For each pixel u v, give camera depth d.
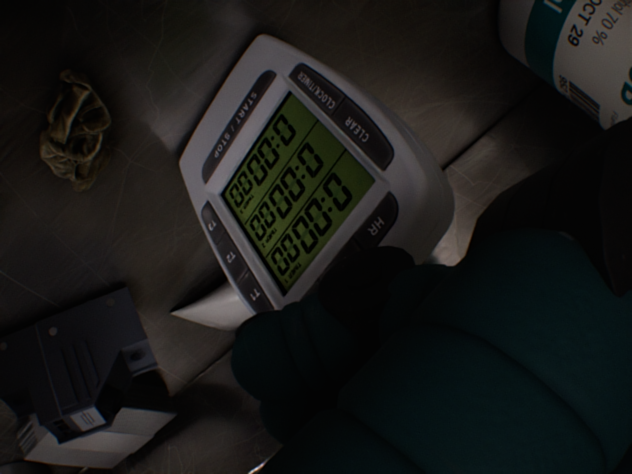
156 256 0.202
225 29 0.146
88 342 0.182
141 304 0.218
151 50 0.138
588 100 0.179
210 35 0.145
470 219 0.253
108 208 0.171
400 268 0.067
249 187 0.150
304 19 0.158
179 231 0.200
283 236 0.139
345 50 0.178
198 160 0.163
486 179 0.257
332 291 0.069
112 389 0.176
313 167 0.134
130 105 0.148
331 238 0.124
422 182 0.108
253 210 0.148
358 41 0.177
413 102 0.219
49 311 0.188
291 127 0.141
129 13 0.125
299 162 0.138
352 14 0.167
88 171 0.145
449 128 0.248
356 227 0.118
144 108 0.151
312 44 0.168
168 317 0.236
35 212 0.153
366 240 0.115
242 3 0.142
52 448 0.228
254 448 0.258
